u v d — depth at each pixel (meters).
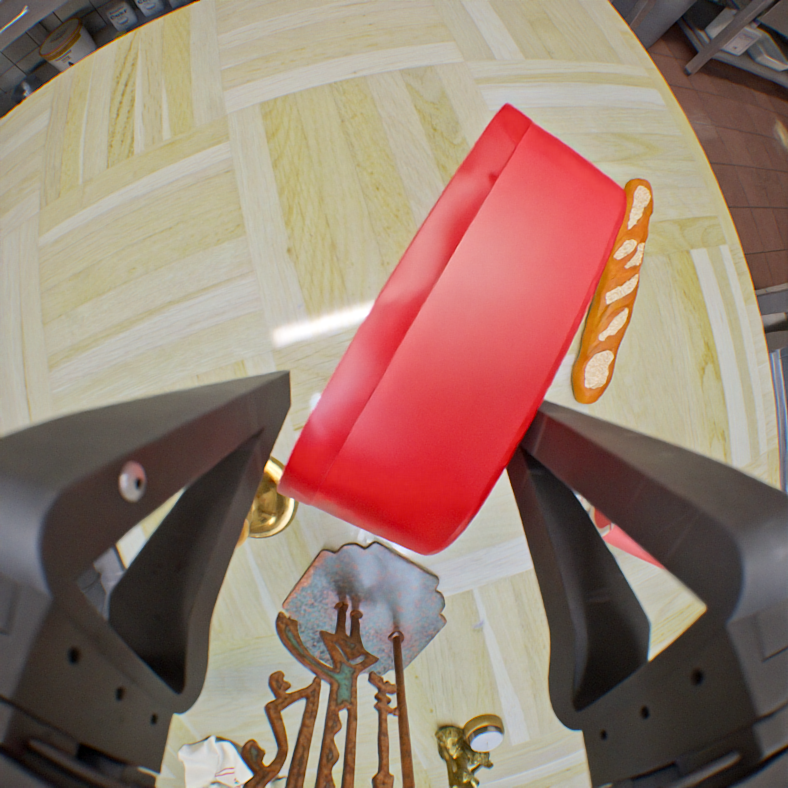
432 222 0.075
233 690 0.363
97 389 0.350
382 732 0.215
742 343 0.380
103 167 0.343
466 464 0.079
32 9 0.334
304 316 0.358
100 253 0.347
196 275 0.353
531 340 0.079
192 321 0.354
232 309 0.355
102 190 0.344
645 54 0.368
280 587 0.363
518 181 0.078
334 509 0.085
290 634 0.269
